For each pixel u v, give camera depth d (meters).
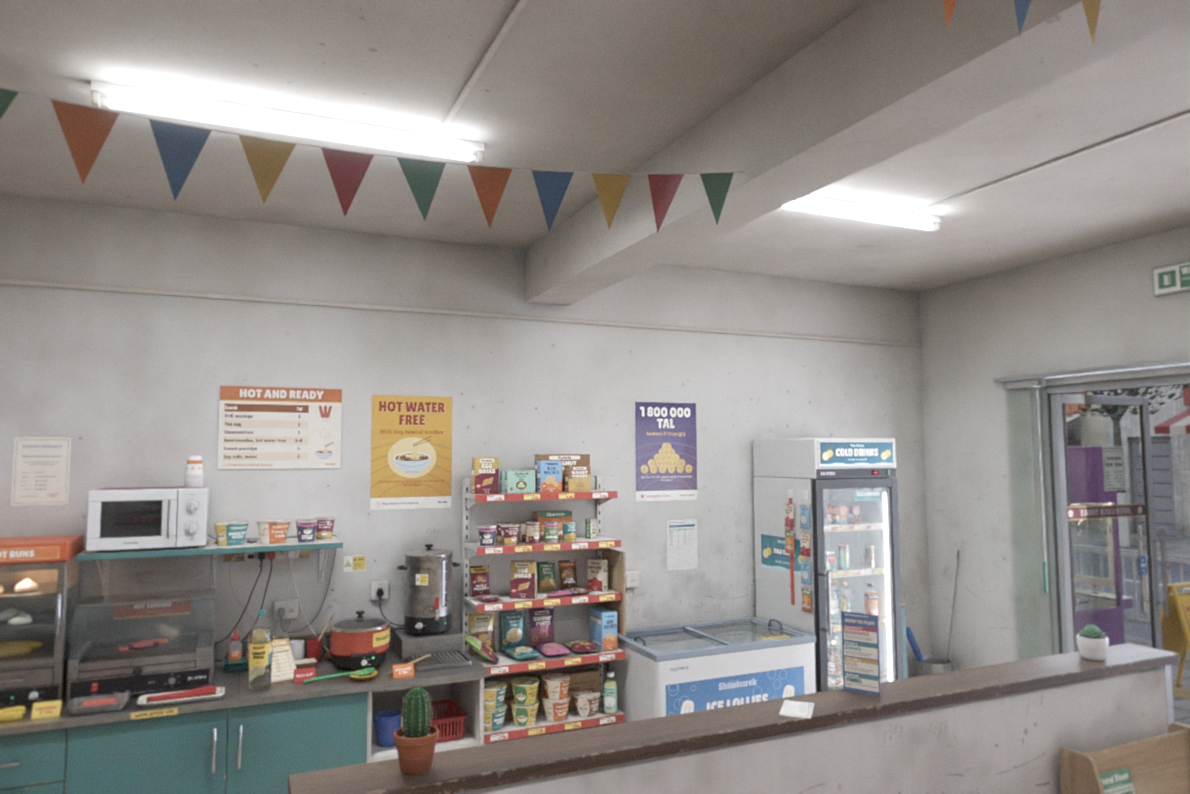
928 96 1.933
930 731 2.122
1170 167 3.264
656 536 4.741
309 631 3.922
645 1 2.052
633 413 4.737
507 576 4.308
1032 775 2.264
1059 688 2.334
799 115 2.302
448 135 2.904
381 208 3.755
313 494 3.974
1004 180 3.375
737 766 1.873
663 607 4.727
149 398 3.711
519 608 4.044
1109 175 3.355
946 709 2.150
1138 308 4.331
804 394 5.264
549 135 2.908
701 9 2.090
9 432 3.482
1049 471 4.878
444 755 1.706
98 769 3.034
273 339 3.950
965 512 5.325
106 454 3.625
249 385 3.890
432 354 4.269
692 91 2.561
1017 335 5.003
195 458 3.577
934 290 5.615
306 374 4.001
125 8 2.073
